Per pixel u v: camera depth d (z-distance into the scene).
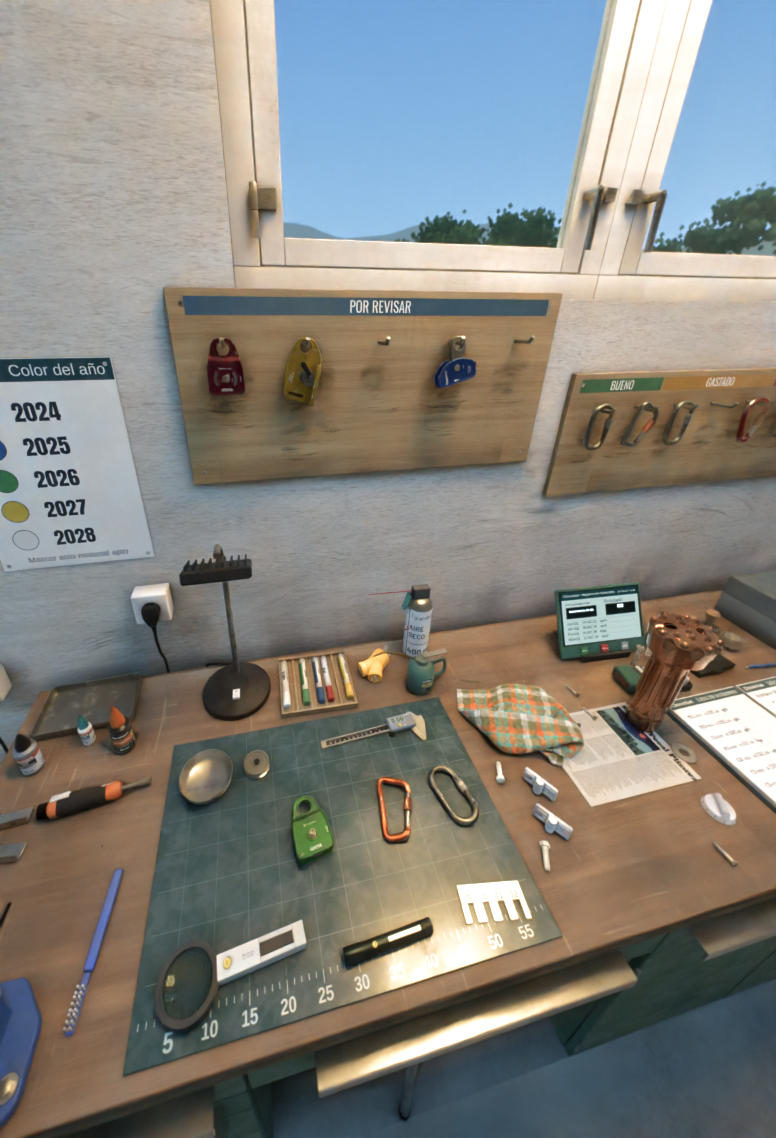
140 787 0.775
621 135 0.792
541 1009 0.593
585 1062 1.031
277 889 0.634
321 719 0.903
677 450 1.063
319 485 0.914
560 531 1.121
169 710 0.927
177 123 0.613
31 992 0.531
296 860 0.668
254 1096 0.646
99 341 0.711
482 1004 0.597
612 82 0.754
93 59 0.567
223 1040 0.502
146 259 0.675
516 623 1.193
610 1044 1.057
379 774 0.795
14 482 0.779
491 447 0.945
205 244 0.683
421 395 0.857
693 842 0.695
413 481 0.959
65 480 0.796
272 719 0.907
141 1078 0.478
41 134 0.588
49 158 0.601
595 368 0.930
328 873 0.653
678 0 0.720
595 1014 0.852
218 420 0.795
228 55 0.635
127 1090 0.471
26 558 0.847
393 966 0.559
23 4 0.534
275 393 0.795
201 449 0.812
